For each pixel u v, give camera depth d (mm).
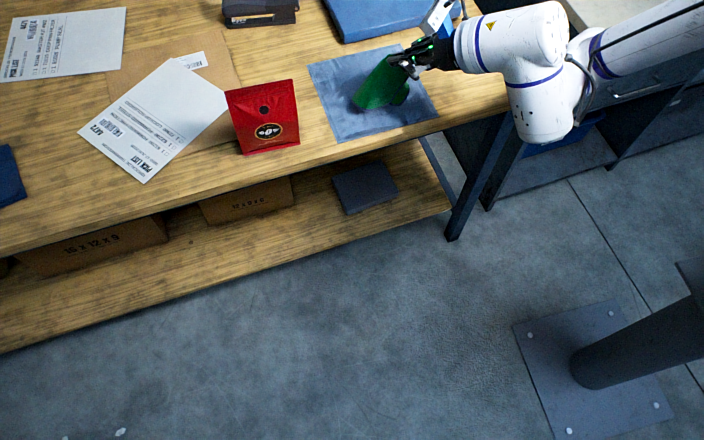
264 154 1061
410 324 1760
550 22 758
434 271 1857
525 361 1696
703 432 1611
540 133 870
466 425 1605
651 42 753
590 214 1988
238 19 1224
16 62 1166
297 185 1780
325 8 1279
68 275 1599
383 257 1880
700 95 2058
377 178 1755
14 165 1027
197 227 1692
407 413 1619
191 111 1104
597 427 1599
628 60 801
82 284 1586
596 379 1555
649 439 1597
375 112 1119
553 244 1921
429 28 844
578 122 879
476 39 831
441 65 911
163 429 1579
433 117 1117
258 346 1711
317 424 1597
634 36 774
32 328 1516
